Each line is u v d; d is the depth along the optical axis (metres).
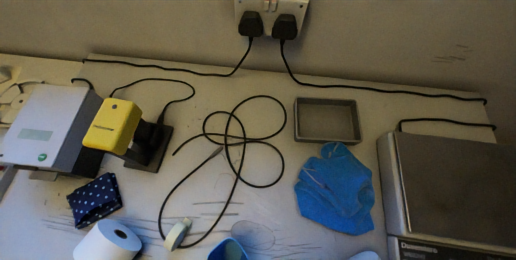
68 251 0.445
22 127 0.425
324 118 0.553
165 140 0.528
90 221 0.458
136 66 0.642
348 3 0.414
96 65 0.647
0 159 0.398
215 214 0.467
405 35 0.460
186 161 0.518
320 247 0.436
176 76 0.623
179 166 0.513
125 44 0.621
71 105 0.443
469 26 0.421
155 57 0.657
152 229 0.458
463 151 0.436
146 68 0.638
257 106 0.576
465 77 0.547
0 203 0.536
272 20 0.430
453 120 0.538
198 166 0.506
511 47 0.450
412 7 0.403
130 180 0.502
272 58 0.586
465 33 0.436
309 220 0.458
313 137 0.532
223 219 0.463
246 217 0.463
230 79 0.614
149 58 0.666
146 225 0.462
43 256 0.442
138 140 0.497
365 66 0.563
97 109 0.491
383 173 0.471
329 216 0.453
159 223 0.458
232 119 0.561
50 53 0.720
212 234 0.451
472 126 0.537
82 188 0.476
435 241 0.386
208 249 0.440
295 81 0.584
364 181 0.450
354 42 0.497
